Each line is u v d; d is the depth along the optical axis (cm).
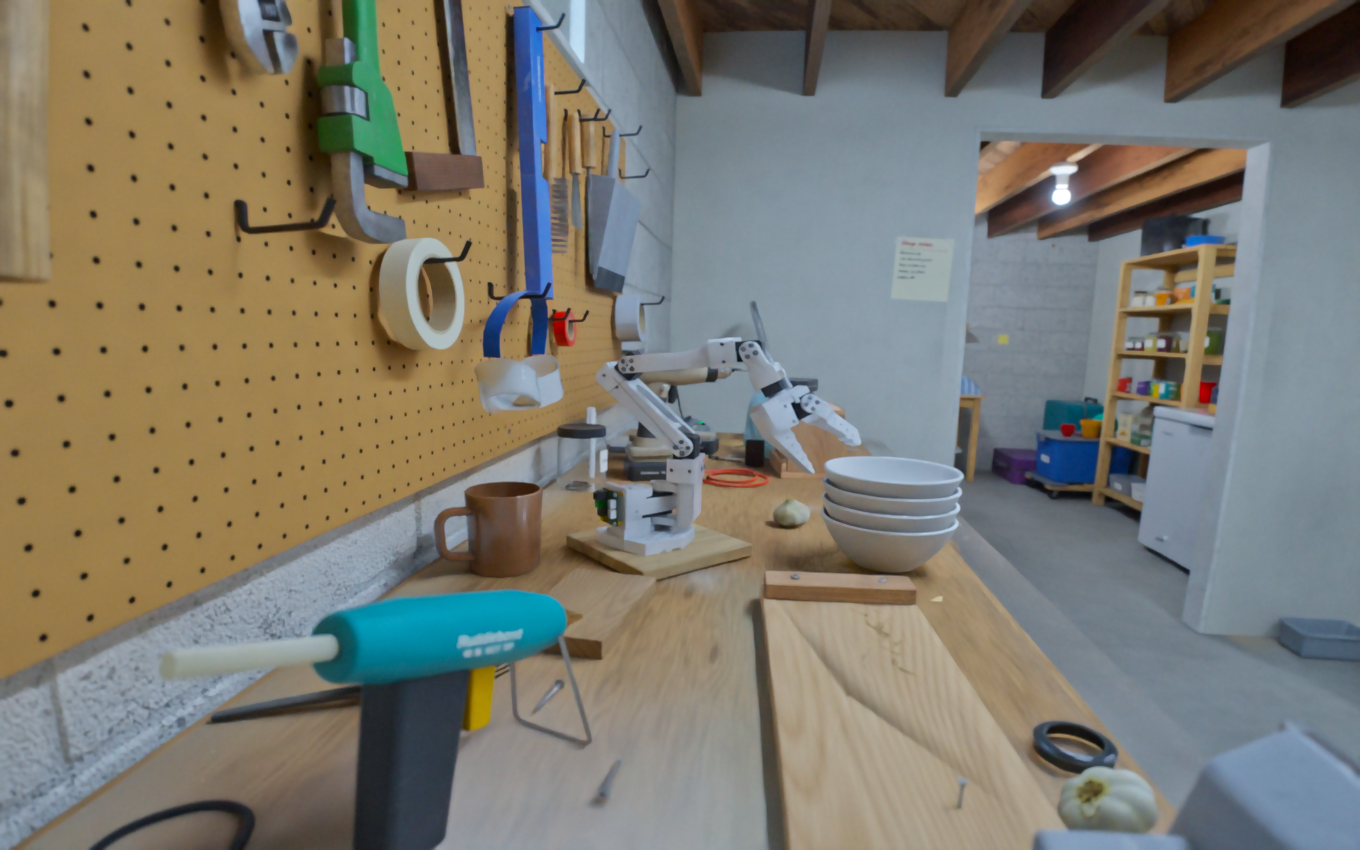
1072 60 201.9
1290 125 219.2
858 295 244.7
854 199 239.5
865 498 69.7
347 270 54.6
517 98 83.7
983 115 230.2
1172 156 285.9
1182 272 416.5
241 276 43.2
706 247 247.8
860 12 216.6
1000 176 393.1
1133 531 392.6
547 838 33.7
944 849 31.1
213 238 40.7
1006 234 543.0
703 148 242.2
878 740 40.1
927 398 247.9
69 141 31.1
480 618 33.3
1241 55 182.2
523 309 95.1
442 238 70.3
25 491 30.2
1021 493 487.9
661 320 232.7
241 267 43.1
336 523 54.9
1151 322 456.3
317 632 28.3
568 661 39.6
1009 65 226.6
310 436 51.1
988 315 554.7
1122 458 463.5
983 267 549.2
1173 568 326.9
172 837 32.1
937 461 251.2
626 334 149.2
